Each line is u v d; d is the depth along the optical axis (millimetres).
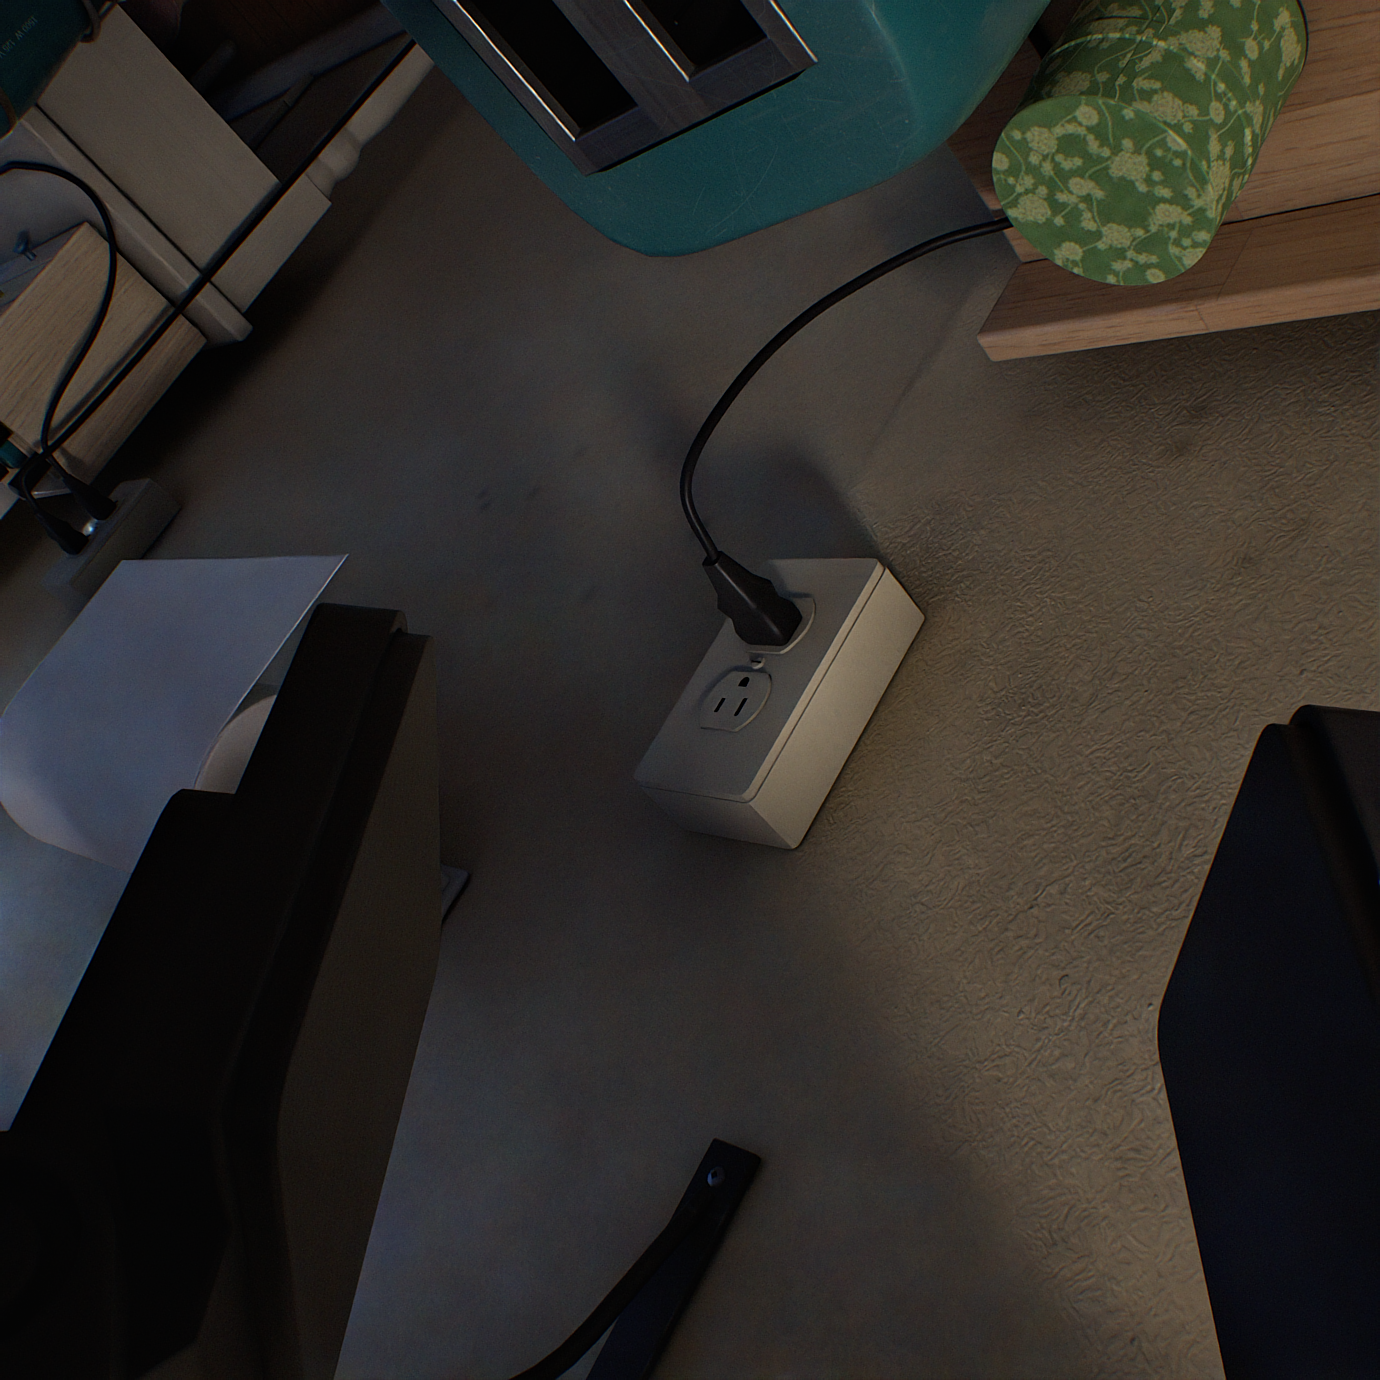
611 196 501
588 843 722
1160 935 502
